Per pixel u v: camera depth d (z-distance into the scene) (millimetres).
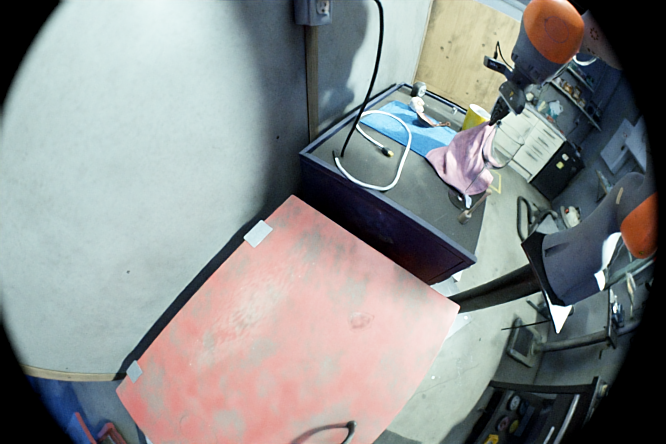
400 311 348
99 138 123
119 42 80
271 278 385
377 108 602
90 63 66
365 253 414
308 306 357
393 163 459
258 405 248
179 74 170
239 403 246
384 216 415
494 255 1290
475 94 769
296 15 223
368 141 501
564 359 461
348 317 346
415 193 412
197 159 274
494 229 1421
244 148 348
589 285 185
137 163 188
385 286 376
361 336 326
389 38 487
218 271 388
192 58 169
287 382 278
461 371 856
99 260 176
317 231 441
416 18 521
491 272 1215
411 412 752
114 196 174
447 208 392
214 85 222
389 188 409
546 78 146
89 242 154
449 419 669
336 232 440
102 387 547
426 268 440
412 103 569
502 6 792
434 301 354
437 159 447
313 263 403
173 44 136
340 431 222
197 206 324
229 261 401
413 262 462
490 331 973
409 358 297
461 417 656
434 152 458
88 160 121
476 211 389
